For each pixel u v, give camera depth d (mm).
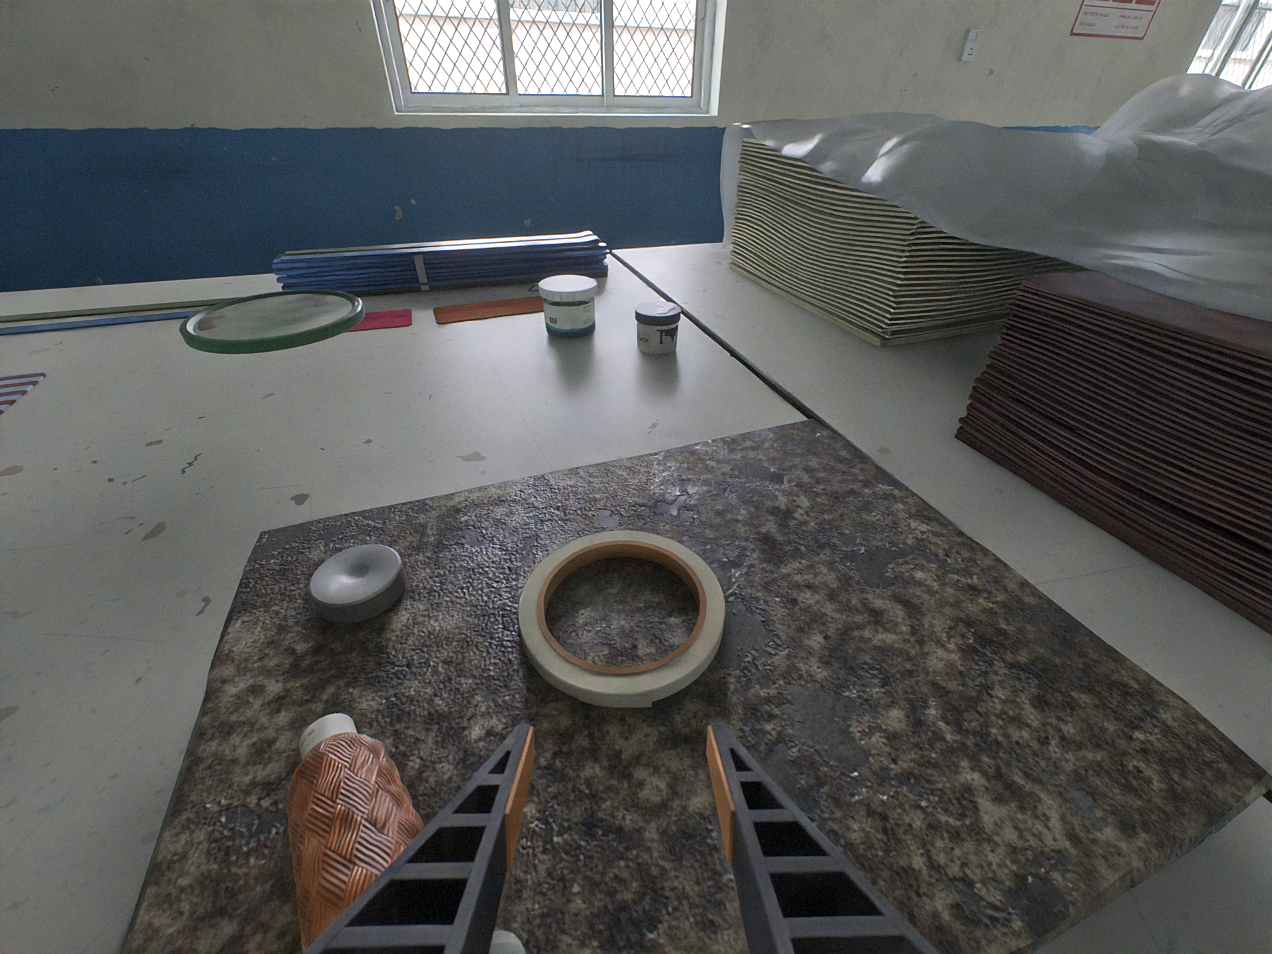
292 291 544
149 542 357
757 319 734
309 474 423
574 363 606
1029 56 2947
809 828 119
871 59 2679
